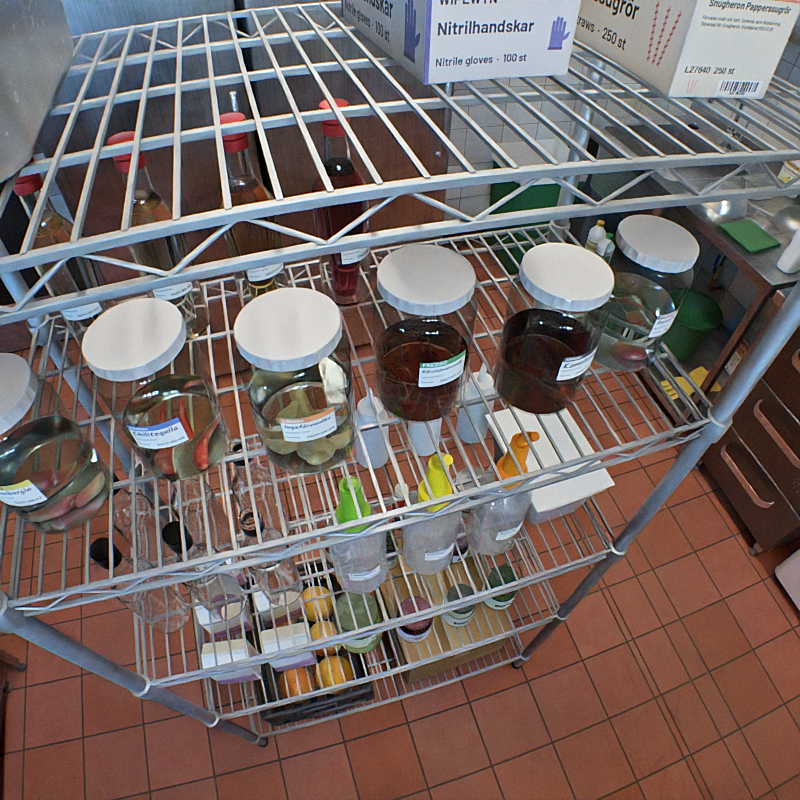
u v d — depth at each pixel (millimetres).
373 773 1443
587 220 2746
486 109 2476
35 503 452
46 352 667
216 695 1568
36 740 1439
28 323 703
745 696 1560
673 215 2012
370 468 566
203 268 265
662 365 669
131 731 1481
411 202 1979
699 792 1388
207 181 1673
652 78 373
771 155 314
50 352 741
